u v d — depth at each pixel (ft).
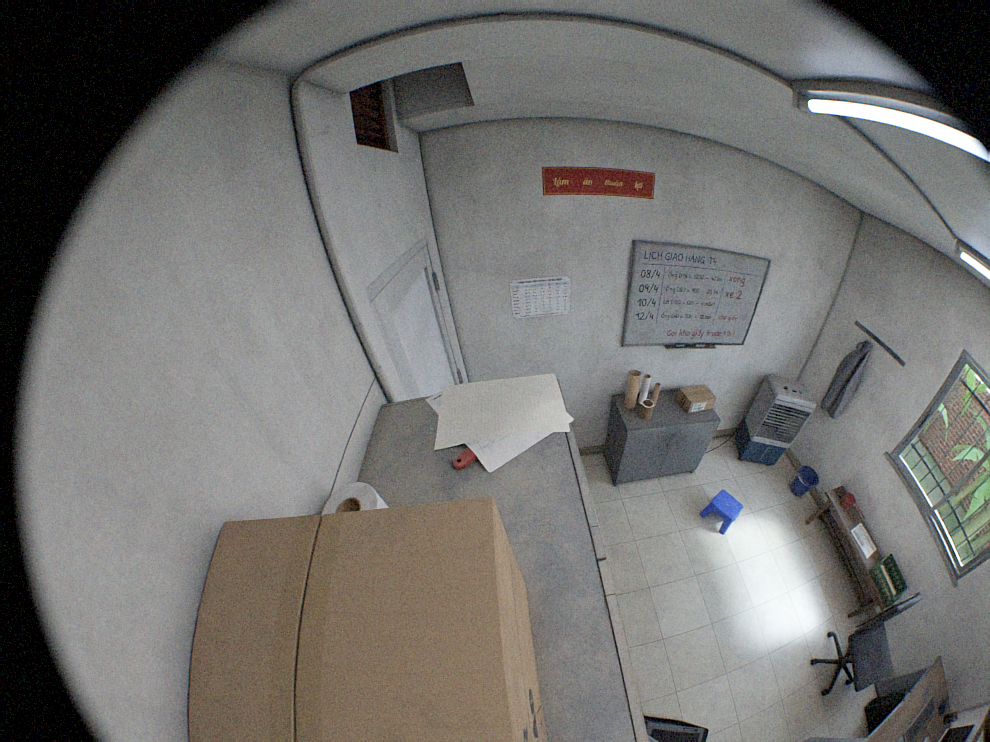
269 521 0.661
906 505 4.248
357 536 0.642
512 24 0.525
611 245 4.821
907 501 4.219
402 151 2.347
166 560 0.408
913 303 3.129
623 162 3.570
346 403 1.732
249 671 0.386
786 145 1.910
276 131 0.548
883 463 5.031
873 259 3.813
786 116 1.089
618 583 6.880
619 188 3.955
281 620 0.487
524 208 4.140
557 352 6.586
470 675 0.457
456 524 0.663
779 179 3.434
